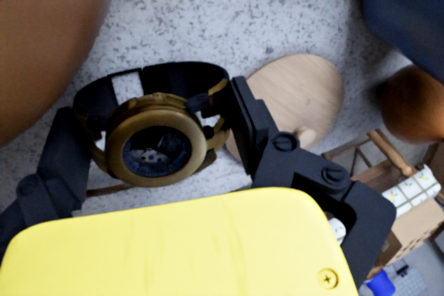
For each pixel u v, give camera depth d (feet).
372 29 0.511
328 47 0.553
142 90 0.508
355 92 0.671
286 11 0.473
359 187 0.293
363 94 0.685
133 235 0.215
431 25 0.336
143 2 0.398
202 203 0.239
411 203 3.371
